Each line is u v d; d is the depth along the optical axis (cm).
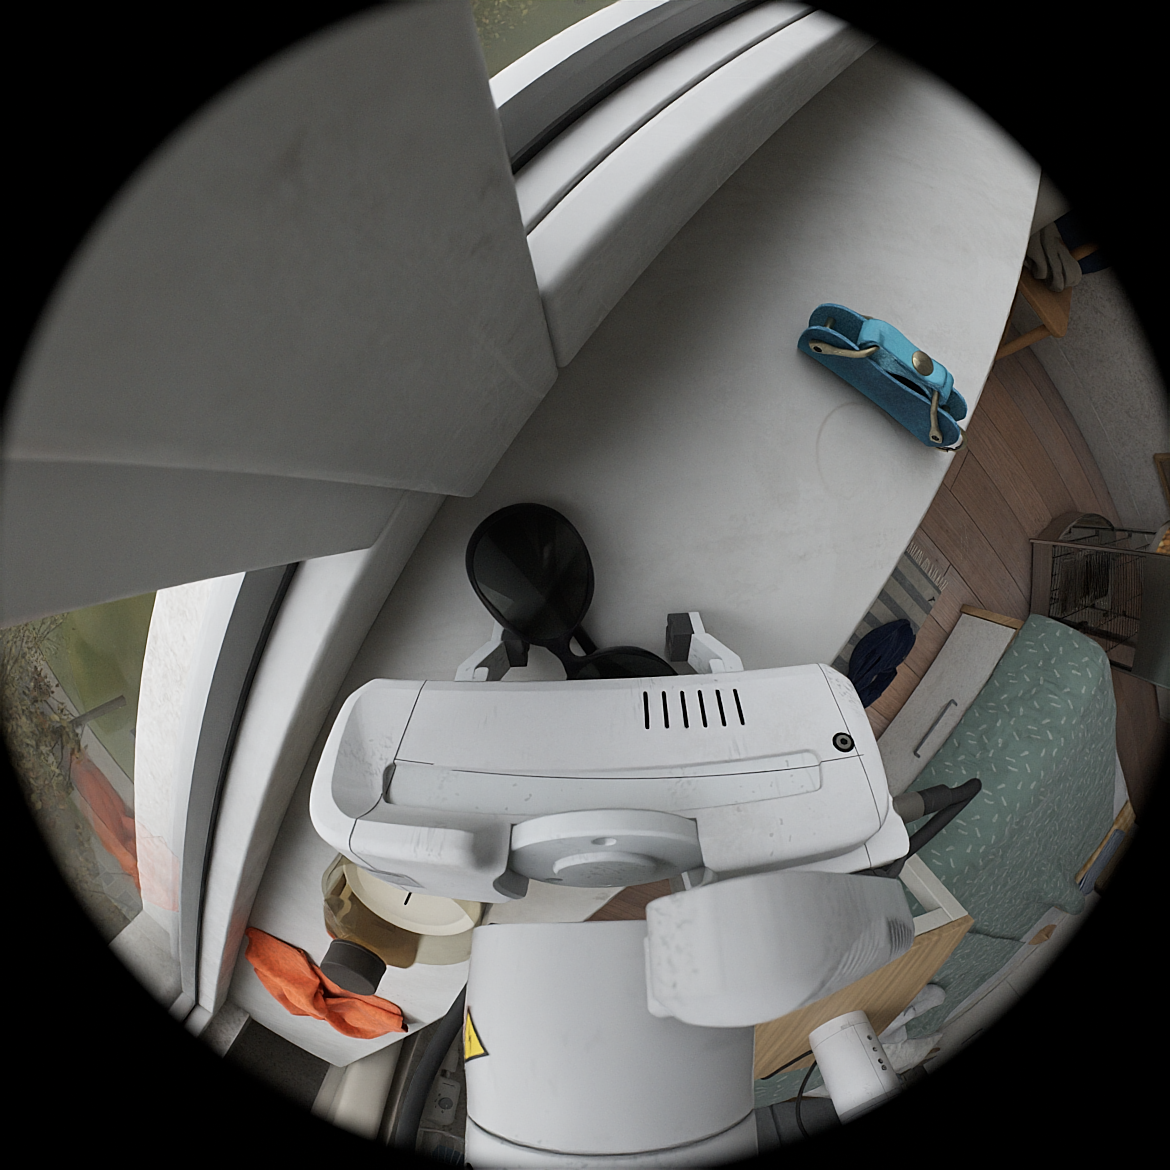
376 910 15.6
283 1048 49.0
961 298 17.8
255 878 22.0
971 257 17.2
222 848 18.1
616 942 6.6
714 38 7.5
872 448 19.5
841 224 17.5
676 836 9.6
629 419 19.4
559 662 21.1
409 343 5.9
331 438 5.6
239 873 18.5
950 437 16.1
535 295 8.6
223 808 17.5
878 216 17.2
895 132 15.7
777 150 16.7
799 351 18.8
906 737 101.8
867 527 20.1
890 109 15.3
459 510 20.1
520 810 11.3
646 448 19.6
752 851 9.6
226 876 18.6
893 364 15.5
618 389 19.2
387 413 6.7
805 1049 33.8
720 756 12.2
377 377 5.7
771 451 19.6
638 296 18.5
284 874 24.1
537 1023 5.3
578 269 9.5
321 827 9.5
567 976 6.1
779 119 11.8
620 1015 5.3
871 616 107.3
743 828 10.1
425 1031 78.9
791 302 18.4
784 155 16.8
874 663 105.0
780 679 14.5
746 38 7.4
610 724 13.5
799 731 12.6
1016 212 16.0
